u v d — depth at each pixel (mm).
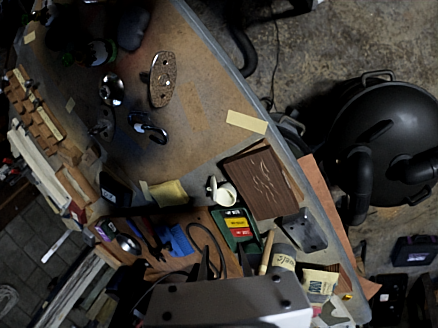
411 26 682
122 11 268
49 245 1444
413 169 513
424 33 673
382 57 845
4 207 1158
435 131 501
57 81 389
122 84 361
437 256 1500
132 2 256
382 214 1426
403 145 551
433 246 1319
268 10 865
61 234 1570
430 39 678
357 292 581
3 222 1123
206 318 118
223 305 128
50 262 1402
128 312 660
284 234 501
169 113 383
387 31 751
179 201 504
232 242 550
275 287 141
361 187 604
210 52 297
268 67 1064
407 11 641
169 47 303
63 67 361
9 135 528
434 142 515
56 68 366
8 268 1065
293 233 448
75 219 702
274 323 118
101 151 497
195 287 145
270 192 389
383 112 542
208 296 136
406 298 1987
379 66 880
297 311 119
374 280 1914
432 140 514
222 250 573
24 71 383
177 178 481
